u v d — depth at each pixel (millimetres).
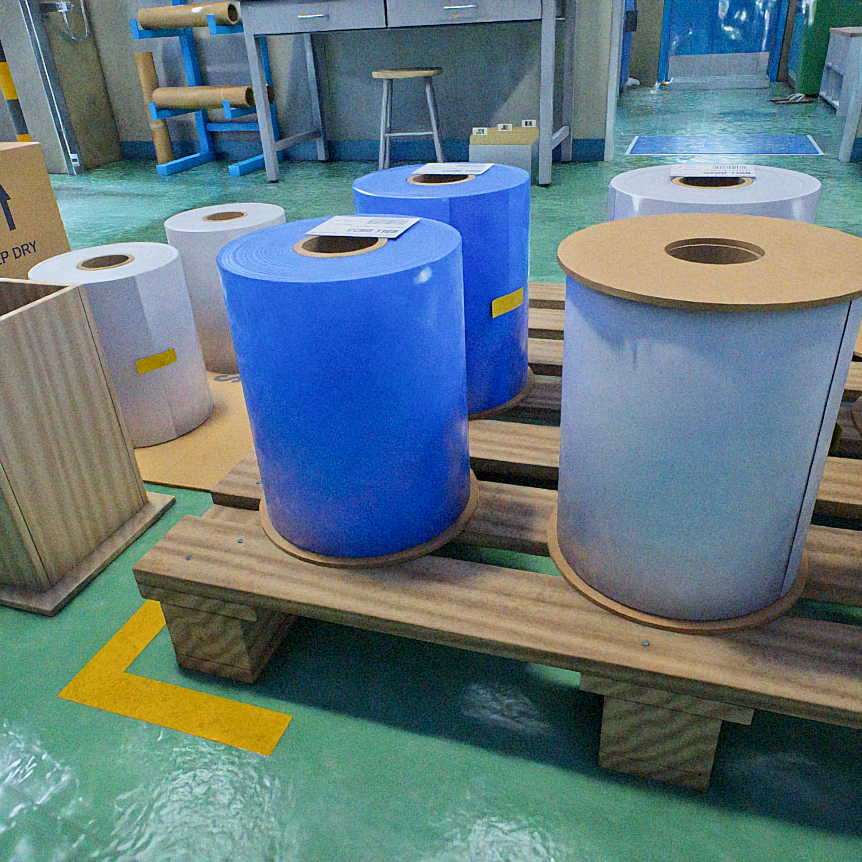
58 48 3802
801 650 630
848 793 664
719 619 657
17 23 3623
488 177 970
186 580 754
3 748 752
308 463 709
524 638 658
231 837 657
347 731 750
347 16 2944
